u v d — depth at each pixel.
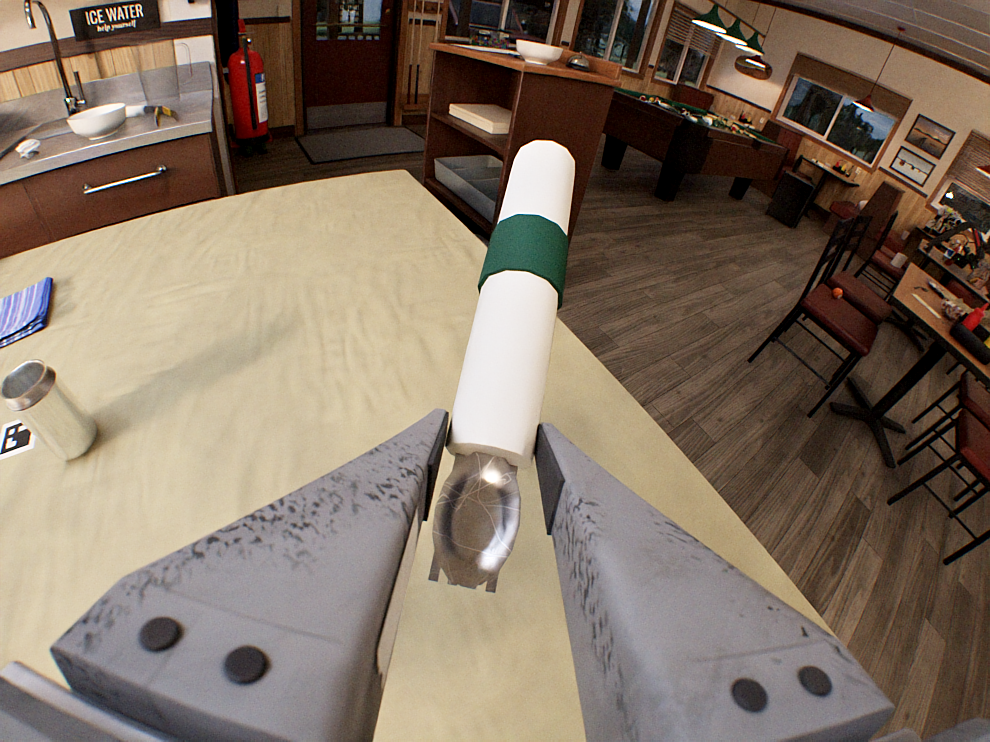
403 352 0.546
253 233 0.708
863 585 1.072
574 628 0.064
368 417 0.464
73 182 0.635
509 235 0.155
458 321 0.609
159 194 0.796
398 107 3.733
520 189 0.171
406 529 0.064
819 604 1.022
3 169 0.504
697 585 0.053
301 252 0.680
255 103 1.269
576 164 1.344
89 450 0.345
